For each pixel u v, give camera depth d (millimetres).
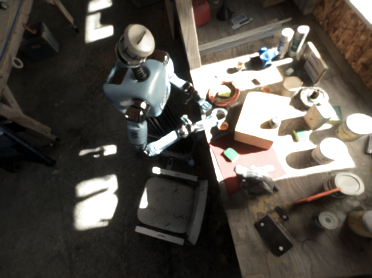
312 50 1256
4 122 2147
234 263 1828
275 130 1090
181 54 3043
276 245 986
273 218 1046
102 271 2018
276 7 1666
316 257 950
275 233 1007
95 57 3410
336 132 1152
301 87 1324
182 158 2062
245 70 1469
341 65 1334
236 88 1383
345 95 1244
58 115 3022
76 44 3659
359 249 936
